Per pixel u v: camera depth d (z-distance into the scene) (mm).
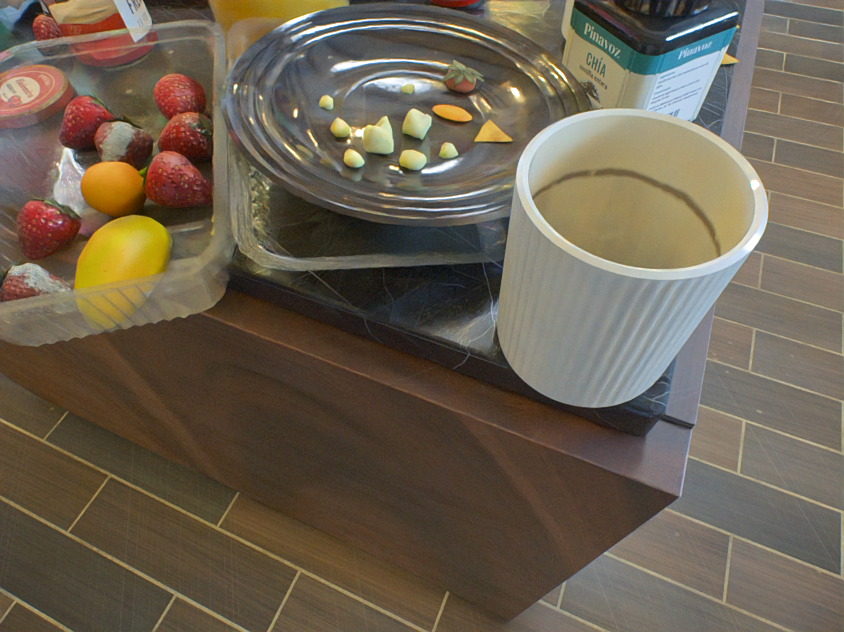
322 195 276
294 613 1024
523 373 261
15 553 1099
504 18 468
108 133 346
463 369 302
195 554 1088
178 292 348
